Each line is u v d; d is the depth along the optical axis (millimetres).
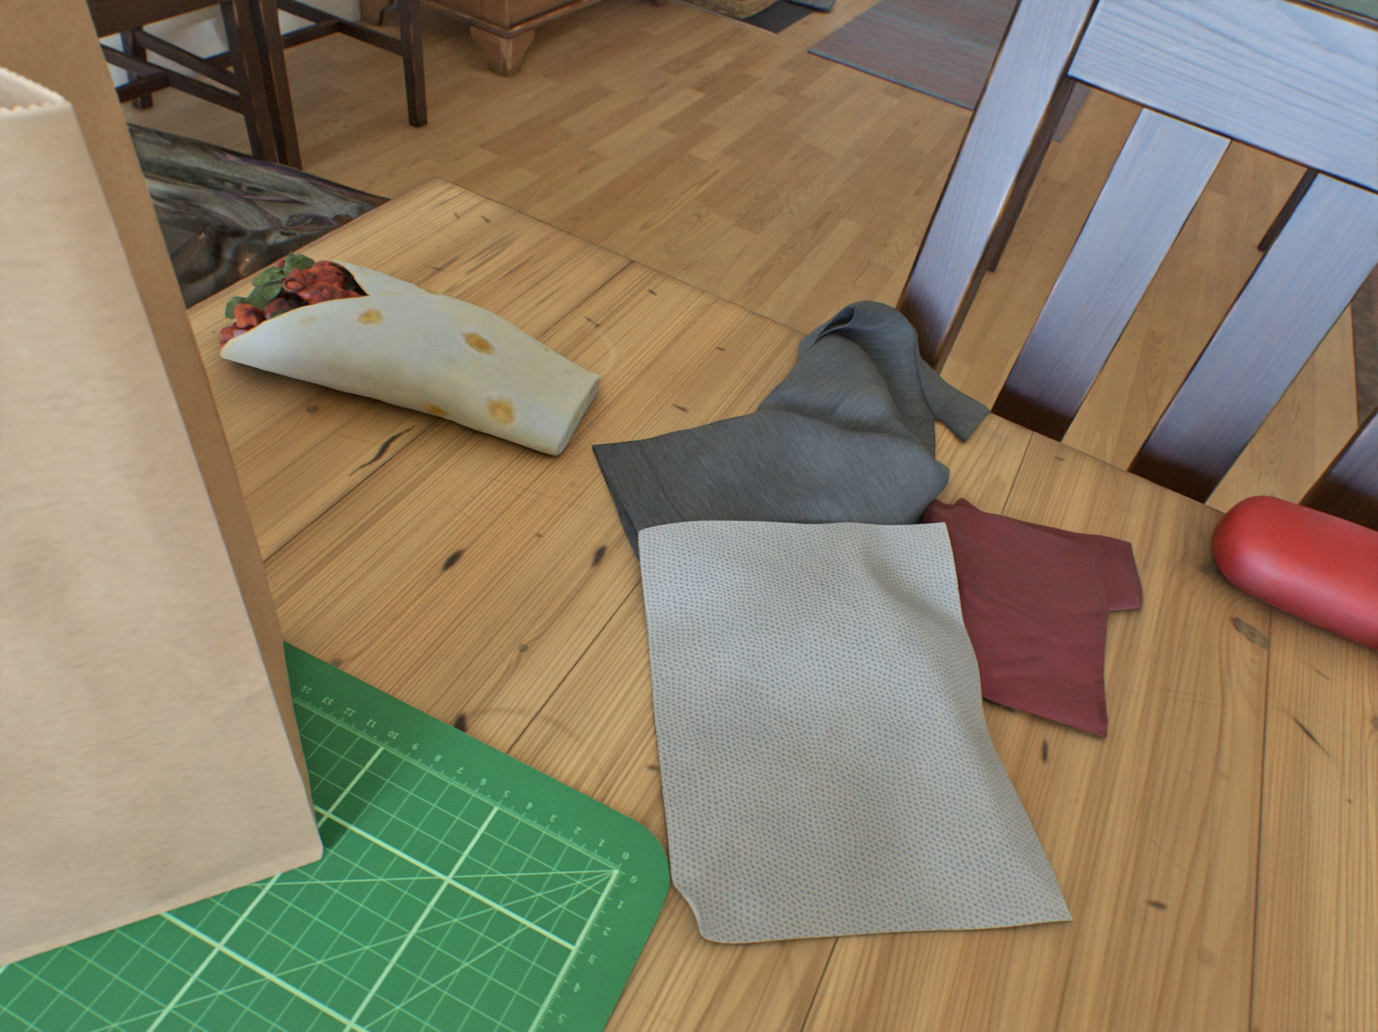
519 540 429
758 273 2085
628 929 315
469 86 2501
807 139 2630
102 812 244
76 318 160
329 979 290
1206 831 383
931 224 591
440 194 629
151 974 283
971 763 370
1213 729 420
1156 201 535
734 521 435
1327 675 456
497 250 593
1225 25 478
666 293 591
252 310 459
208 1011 279
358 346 450
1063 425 621
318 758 339
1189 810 388
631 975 308
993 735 398
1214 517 527
